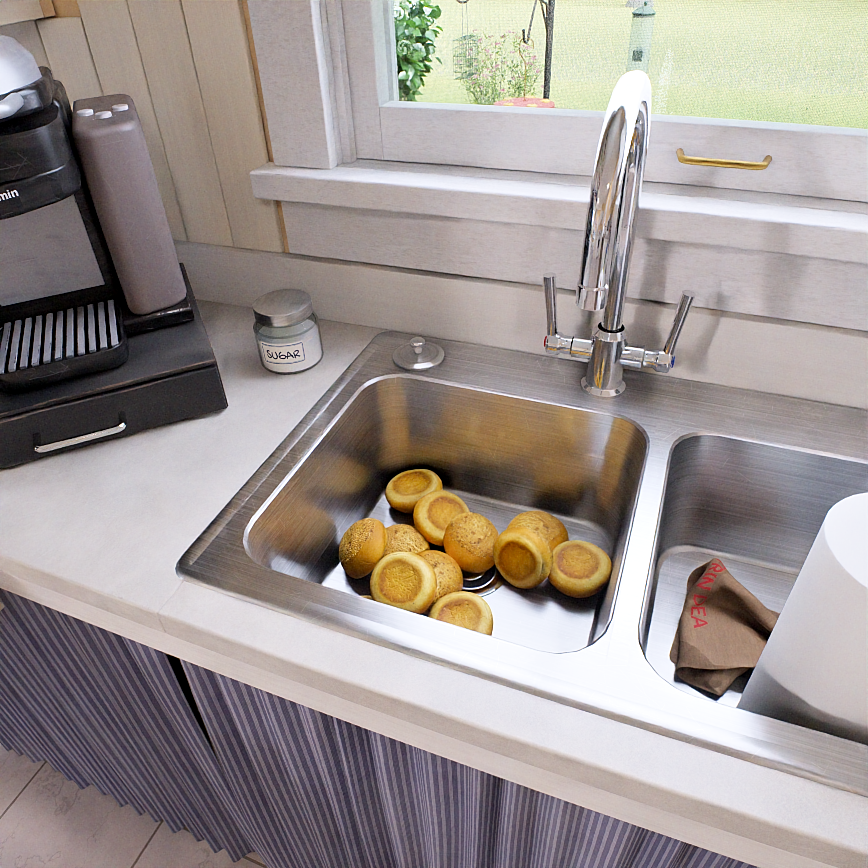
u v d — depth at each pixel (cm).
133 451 74.6
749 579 77.6
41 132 59.4
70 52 86.8
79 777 126.1
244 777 87.6
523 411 80.6
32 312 79.7
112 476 71.3
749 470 73.6
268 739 79.0
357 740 68.6
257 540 66.0
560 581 75.1
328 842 91.9
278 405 80.5
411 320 91.5
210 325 97.3
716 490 76.5
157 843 121.3
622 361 76.0
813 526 74.3
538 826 67.1
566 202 71.3
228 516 65.4
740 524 77.7
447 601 72.1
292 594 57.6
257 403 81.0
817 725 50.0
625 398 78.4
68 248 77.1
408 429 88.7
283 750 74.7
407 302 90.0
